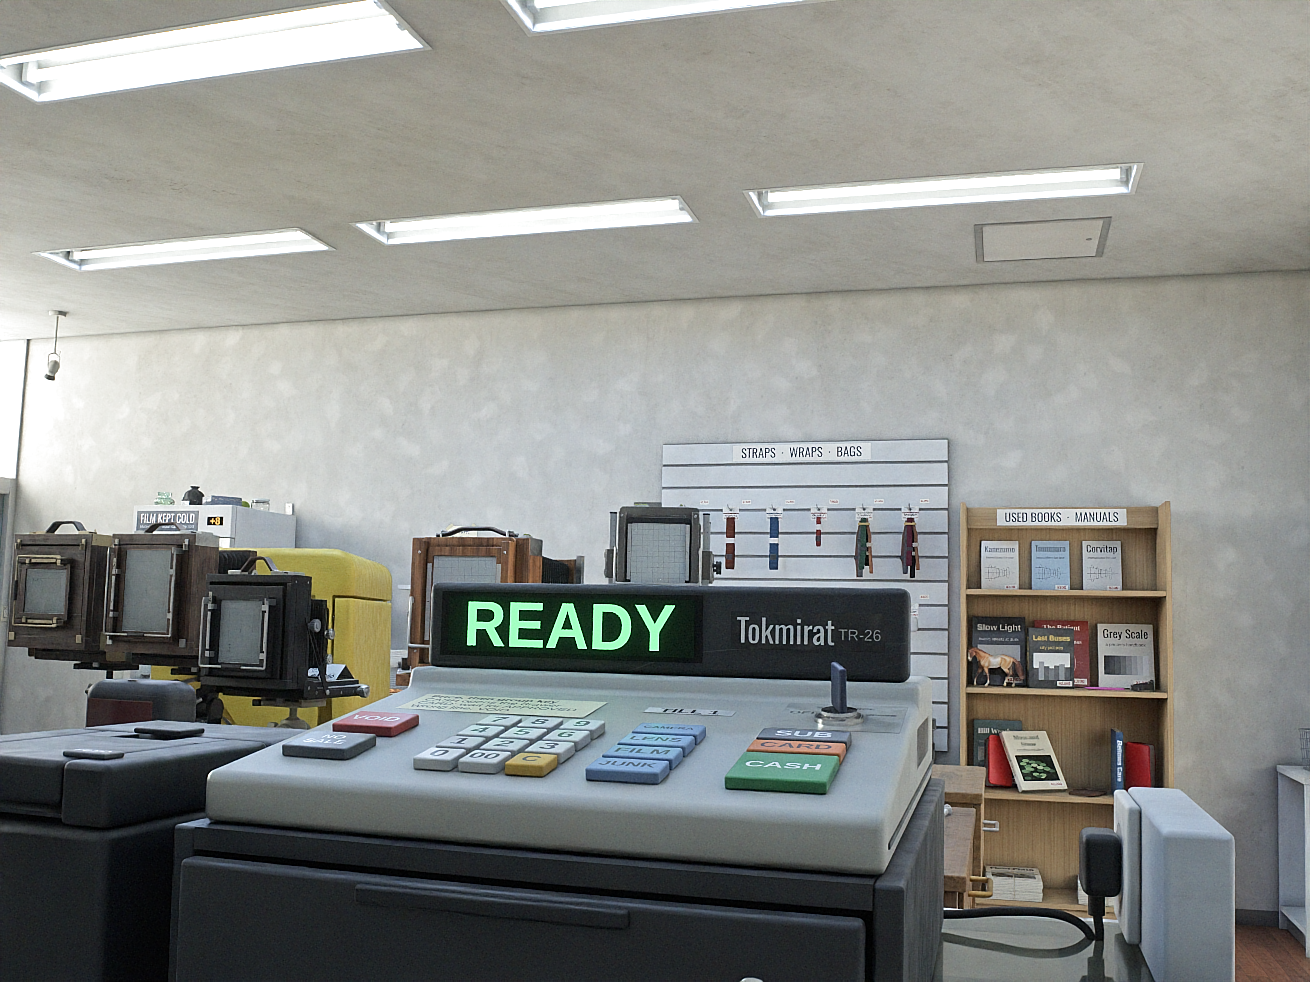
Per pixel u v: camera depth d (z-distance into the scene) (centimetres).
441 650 74.9
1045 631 462.7
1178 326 479.1
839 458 509.1
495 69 315.6
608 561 222.1
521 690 71.8
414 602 211.8
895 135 352.2
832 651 68.3
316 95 332.9
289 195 413.6
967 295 504.0
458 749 55.9
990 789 462.4
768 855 47.4
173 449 606.1
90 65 322.6
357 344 582.6
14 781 54.9
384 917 49.2
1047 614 480.4
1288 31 281.4
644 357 540.9
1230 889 60.7
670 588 71.5
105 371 623.5
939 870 71.6
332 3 281.2
